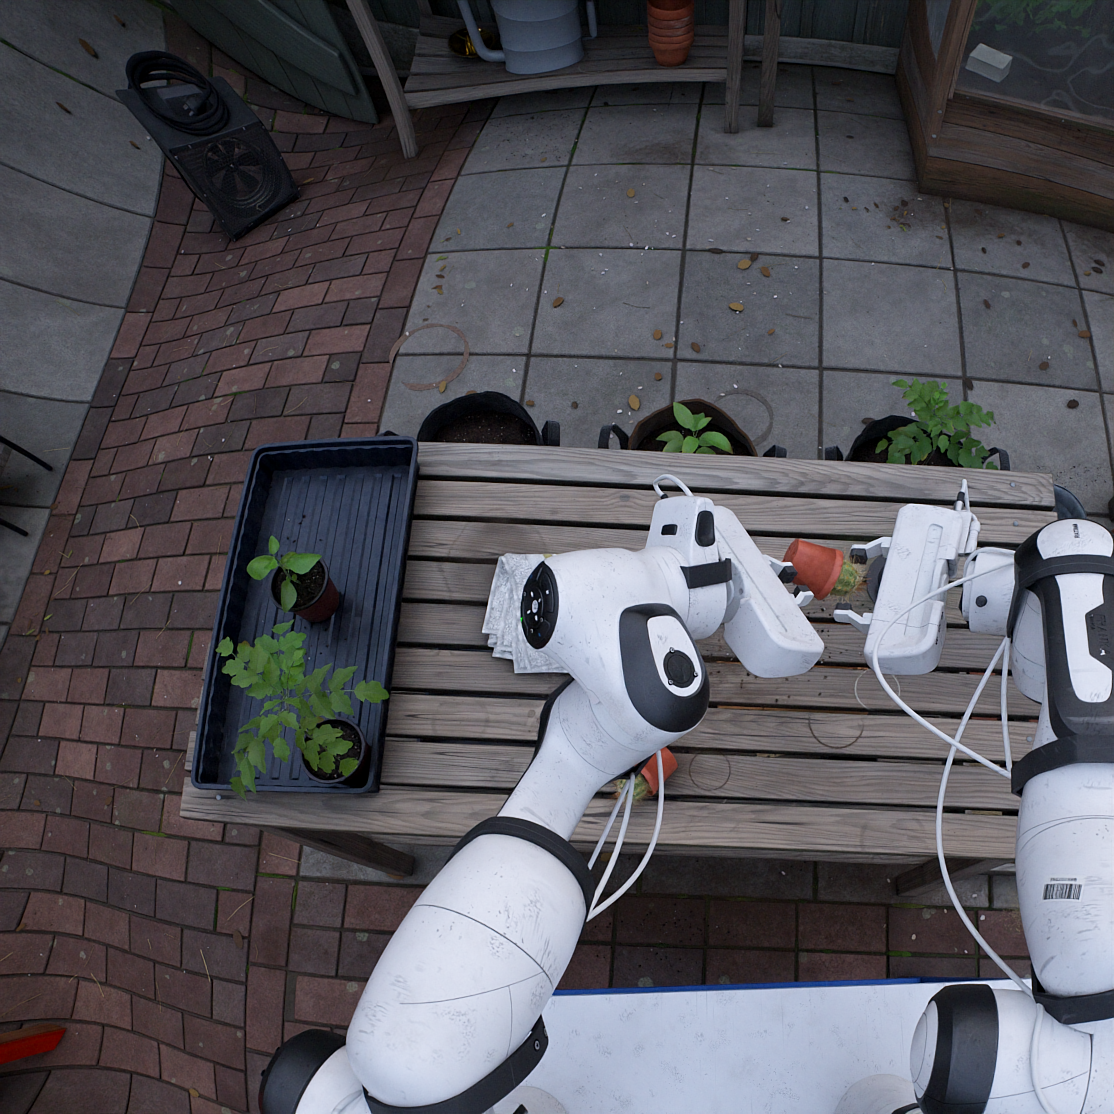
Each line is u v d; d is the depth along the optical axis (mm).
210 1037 1792
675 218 2477
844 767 1201
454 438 1852
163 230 2498
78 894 1854
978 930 1933
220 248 2479
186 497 2176
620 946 1896
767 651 794
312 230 2481
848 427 2288
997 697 1237
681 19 2160
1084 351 2395
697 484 1318
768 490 1320
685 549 757
